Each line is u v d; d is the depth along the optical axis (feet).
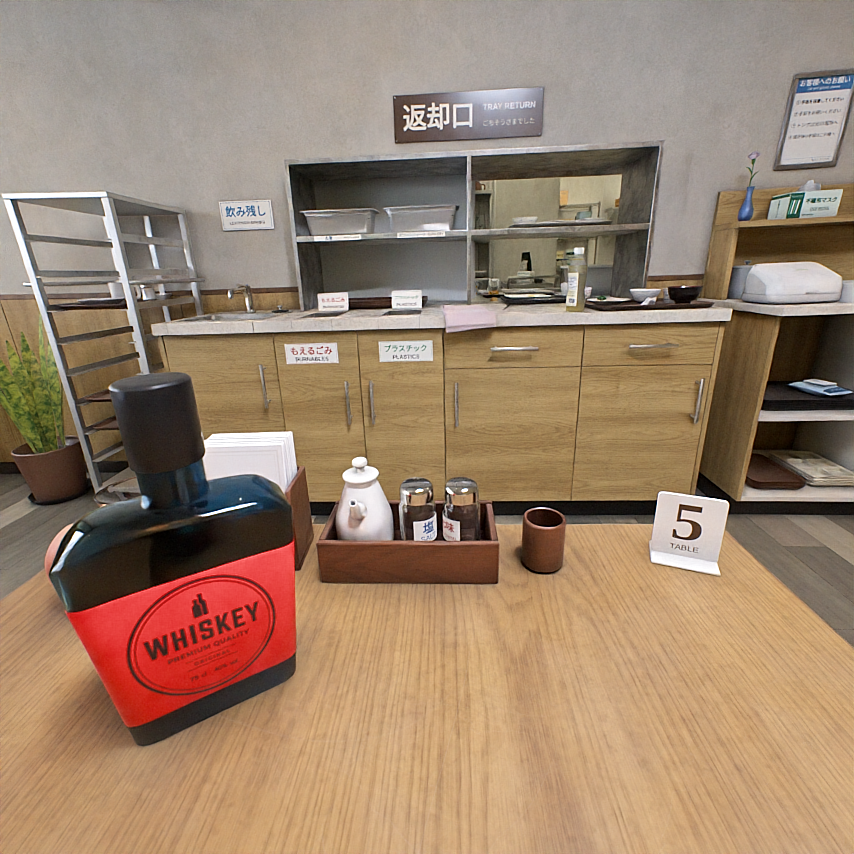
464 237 6.382
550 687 1.055
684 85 5.882
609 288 7.860
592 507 6.206
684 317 5.080
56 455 6.868
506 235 6.246
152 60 6.085
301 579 1.456
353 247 7.274
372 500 1.429
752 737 0.940
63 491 7.081
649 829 0.794
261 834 0.802
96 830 0.822
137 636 0.878
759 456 6.834
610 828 0.795
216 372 5.645
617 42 5.772
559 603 1.317
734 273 6.221
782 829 0.794
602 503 6.179
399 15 5.789
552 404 5.564
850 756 0.906
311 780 0.880
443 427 5.730
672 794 0.843
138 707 0.917
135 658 0.887
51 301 7.192
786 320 6.688
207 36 5.967
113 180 6.578
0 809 0.863
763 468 6.462
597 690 1.044
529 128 6.089
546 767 0.889
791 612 1.262
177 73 6.115
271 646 1.038
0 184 6.680
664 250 6.512
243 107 6.198
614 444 5.691
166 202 6.635
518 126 6.088
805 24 5.645
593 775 0.874
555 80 5.925
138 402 0.799
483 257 14.798
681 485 5.824
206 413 5.829
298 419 5.793
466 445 5.793
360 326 5.292
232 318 6.409
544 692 1.043
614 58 5.824
